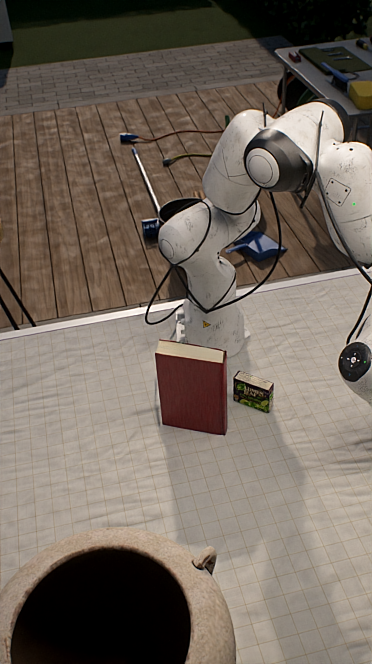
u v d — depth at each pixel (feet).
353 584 3.591
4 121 15.754
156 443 4.439
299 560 3.717
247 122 3.674
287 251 10.734
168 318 5.493
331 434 4.424
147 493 4.125
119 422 4.606
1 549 3.868
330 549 3.761
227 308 4.815
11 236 11.549
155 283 10.219
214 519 3.953
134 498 4.101
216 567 3.709
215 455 4.334
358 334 3.950
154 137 14.601
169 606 3.272
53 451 4.430
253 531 3.876
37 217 12.032
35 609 3.136
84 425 4.600
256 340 5.217
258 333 5.283
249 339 5.231
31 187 12.983
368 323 3.872
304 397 4.704
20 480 4.255
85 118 15.651
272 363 4.999
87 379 4.964
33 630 3.133
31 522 4.003
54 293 10.152
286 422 4.528
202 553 2.894
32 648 3.118
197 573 2.833
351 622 3.430
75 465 4.328
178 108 15.852
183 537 3.868
